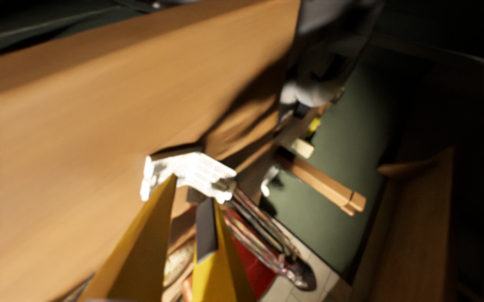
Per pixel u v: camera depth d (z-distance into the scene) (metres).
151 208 0.055
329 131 0.855
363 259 0.515
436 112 0.940
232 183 0.104
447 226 0.374
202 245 0.073
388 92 1.061
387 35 1.111
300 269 0.103
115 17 0.187
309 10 0.266
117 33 0.062
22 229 0.055
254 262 0.188
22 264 0.061
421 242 0.410
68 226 0.067
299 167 0.354
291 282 0.103
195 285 0.065
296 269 0.103
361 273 0.494
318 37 0.257
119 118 0.061
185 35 0.064
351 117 0.918
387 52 1.156
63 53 0.052
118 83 0.055
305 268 0.103
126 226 0.097
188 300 0.281
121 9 0.217
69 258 0.076
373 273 0.493
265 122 0.185
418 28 0.984
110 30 0.064
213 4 0.086
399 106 0.974
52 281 0.075
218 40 0.077
